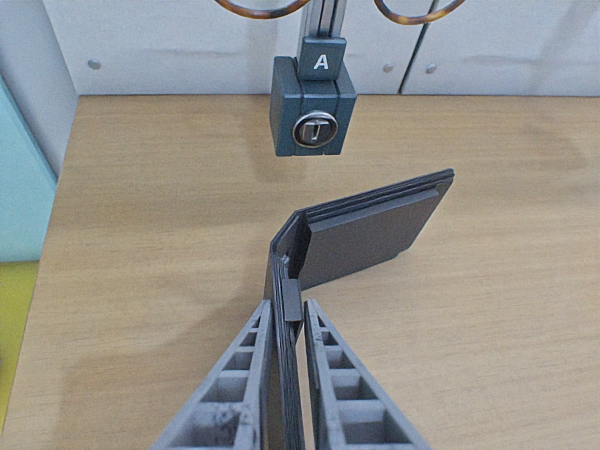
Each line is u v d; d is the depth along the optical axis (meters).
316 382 0.104
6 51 0.319
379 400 0.094
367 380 0.103
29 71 0.336
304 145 0.225
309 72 0.200
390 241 0.246
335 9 0.182
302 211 0.194
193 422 0.090
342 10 0.181
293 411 0.143
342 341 0.129
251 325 0.144
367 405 0.092
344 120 0.218
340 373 0.107
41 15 0.301
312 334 0.135
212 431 0.090
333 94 0.203
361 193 0.204
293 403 0.148
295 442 0.137
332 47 0.190
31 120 0.375
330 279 0.261
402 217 0.225
